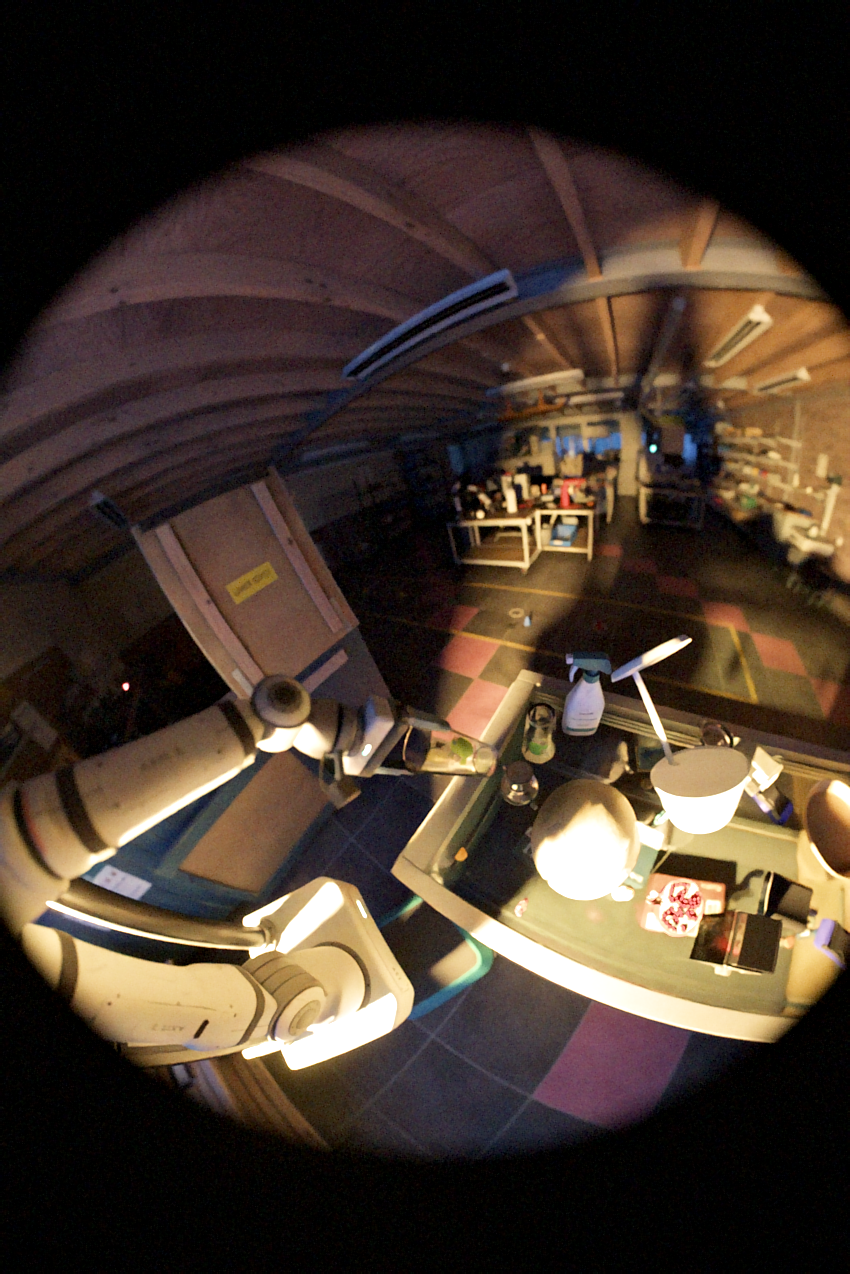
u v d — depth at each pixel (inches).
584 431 241.52
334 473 218.60
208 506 30.44
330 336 46.11
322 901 15.15
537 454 262.57
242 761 7.65
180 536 27.86
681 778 13.70
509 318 44.92
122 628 107.83
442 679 88.56
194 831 26.38
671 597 91.56
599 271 21.84
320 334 43.84
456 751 14.55
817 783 8.30
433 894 15.45
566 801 15.68
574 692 21.25
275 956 7.82
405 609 136.08
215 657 33.09
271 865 38.60
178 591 28.49
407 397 124.84
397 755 68.40
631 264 18.45
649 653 15.13
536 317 48.85
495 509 150.12
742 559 99.92
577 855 12.57
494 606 117.95
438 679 89.01
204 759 6.25
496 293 31.17
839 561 42.02
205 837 28.08
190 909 25.76
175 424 48.99
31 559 32.43
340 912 14.39
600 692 20.13
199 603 30.59
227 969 4.96
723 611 75.39
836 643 39.45
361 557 226.30
